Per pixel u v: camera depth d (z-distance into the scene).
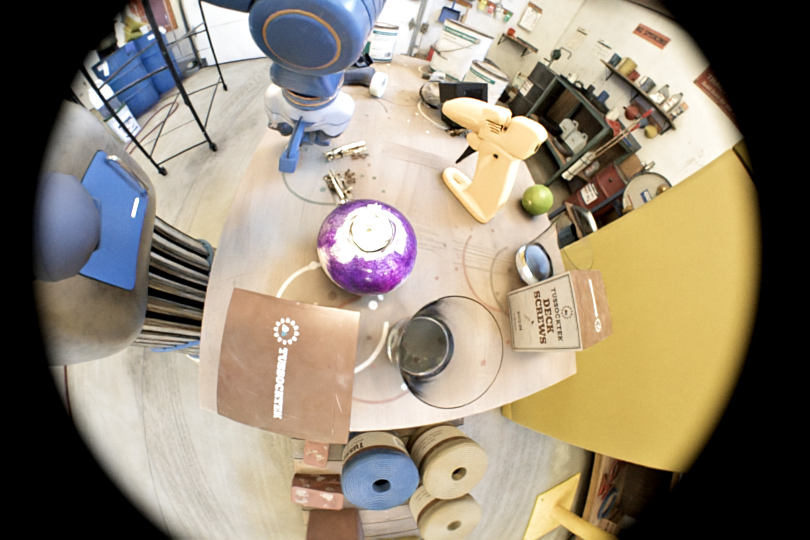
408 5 1.358
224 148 1.091
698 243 0.173
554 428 0.504
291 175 0.263
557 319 0.172
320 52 0.075
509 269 0.279
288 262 0.220
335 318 0.110
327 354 0.101
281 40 0.063
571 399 0.482
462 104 0.210
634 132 0.939
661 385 0.205
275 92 0.151
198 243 0.399
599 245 0.480
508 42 1.662
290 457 0.575
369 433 0.559
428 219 0.280
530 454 0.737
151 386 0.481
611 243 0.435
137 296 0.155
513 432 0.792
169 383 0.531
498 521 0.516
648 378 0.249
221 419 0.559
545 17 1.178
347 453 0.470
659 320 0.262
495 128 0.195
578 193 1.409
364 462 0.399
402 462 0.415
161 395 0.487
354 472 0.379
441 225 0.281
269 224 0.231
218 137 1.118
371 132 0.328
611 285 0.430
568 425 0.451
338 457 0.548
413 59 0.554
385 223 0.174
